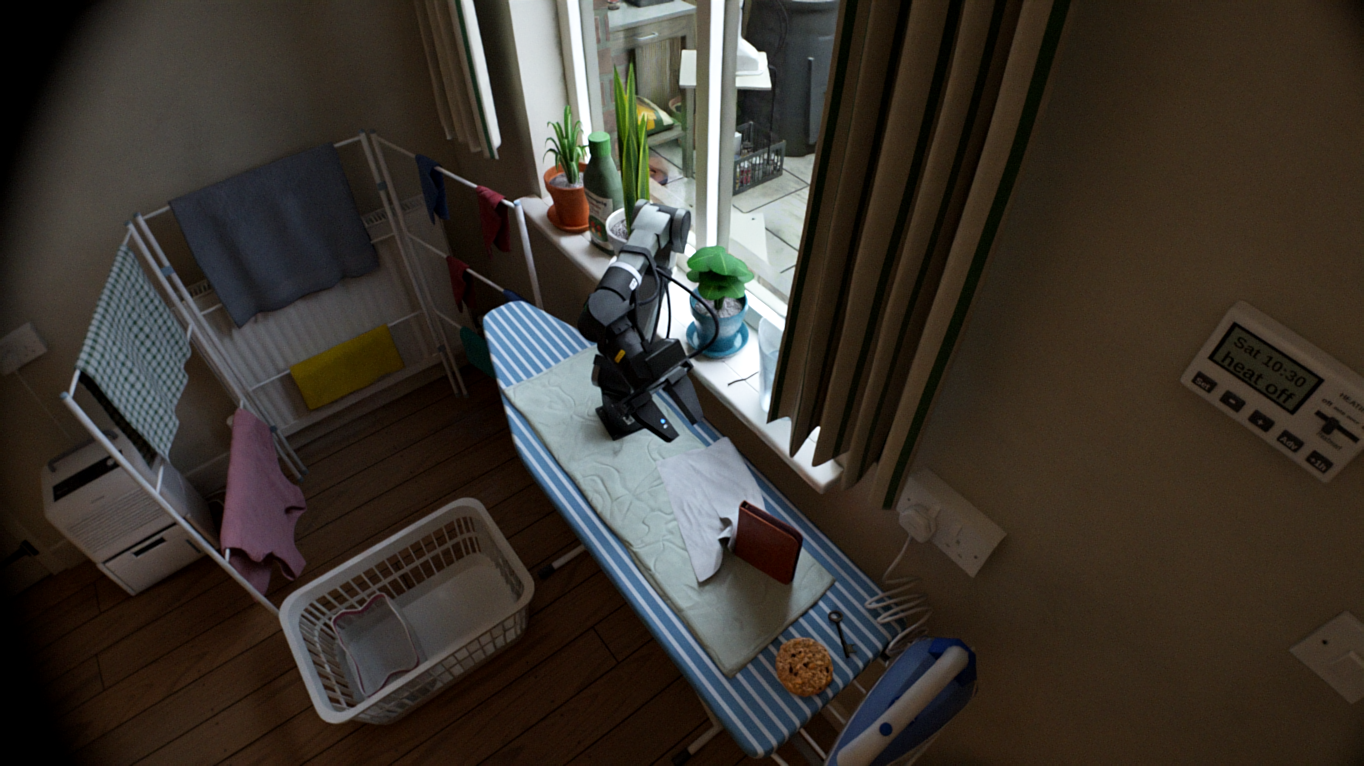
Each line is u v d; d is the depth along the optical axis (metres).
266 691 1.690
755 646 0.997
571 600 1.929
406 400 2.408
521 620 1.734
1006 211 0.539
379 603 1.888
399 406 2.387
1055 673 0.932
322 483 2.151
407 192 1.985
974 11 0.450
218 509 2.057
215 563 1.929
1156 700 0.794
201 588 1.871
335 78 1.650
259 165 1.649
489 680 1.763
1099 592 0.795
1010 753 1.127
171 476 1.809
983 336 0.759
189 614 1.812
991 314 0.736
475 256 2.289
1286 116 0.429
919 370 0.688
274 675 1.721
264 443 1.854
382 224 1.890
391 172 1.913
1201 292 0.542
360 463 2.213
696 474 1.200
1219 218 0.503
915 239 0.599
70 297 1.486
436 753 1.627
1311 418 0.486
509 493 2.163
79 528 1.565
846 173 0.612
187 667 1.708
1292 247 0.467
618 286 1.030
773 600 1.048
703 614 1.027
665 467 1.209
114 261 1.286
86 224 1.424
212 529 1.940
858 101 0.559
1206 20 0.441
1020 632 0.954
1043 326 0.689
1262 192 0.467
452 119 1.485
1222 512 0.615
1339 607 0.550
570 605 1.919
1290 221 0.460
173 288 1.672
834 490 1.183
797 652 0.985
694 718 1.725
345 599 1.888
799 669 0.969
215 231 1.532
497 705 1.720
